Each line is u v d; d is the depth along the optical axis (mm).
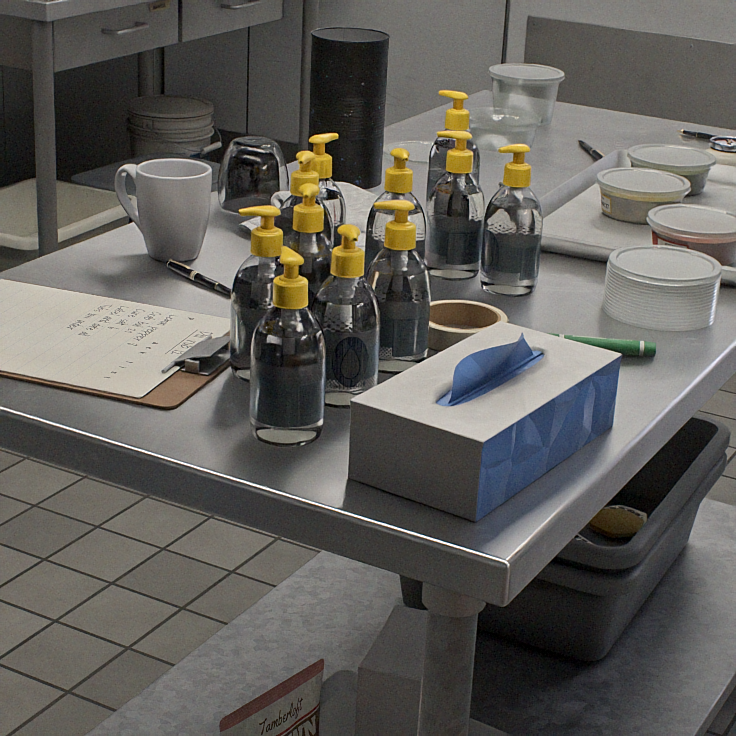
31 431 1376
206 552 2968
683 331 1651
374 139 2055
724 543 2567
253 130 4639
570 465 1335
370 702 1803
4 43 3425
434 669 1289
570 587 2132
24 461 3288
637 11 3913
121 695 2523
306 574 2409
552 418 1298
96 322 1579
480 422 1236
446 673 1285
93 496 3157
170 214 1743
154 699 2084
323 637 2245
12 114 4219
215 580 2873
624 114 2588
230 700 2090
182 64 4690
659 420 1441
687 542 2564
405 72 4333
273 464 1310
